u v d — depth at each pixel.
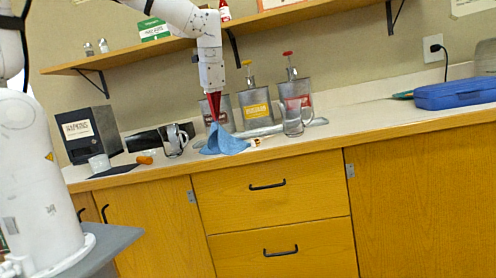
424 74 1.216
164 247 0.901
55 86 1.432
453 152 0.739
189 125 1.263
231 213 0.848
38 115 0.400
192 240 0.884
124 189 0.869
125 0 0.551
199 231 0.874
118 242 0.453
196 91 1.360
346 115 1.018
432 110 0.784
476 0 1.150
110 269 0.467
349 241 0.827
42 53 1.400
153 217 0.880
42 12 1.354
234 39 1.283
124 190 0.870
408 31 1.202
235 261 0.884
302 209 0.821
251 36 1.277
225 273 0.898
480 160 0.736
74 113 1.149
